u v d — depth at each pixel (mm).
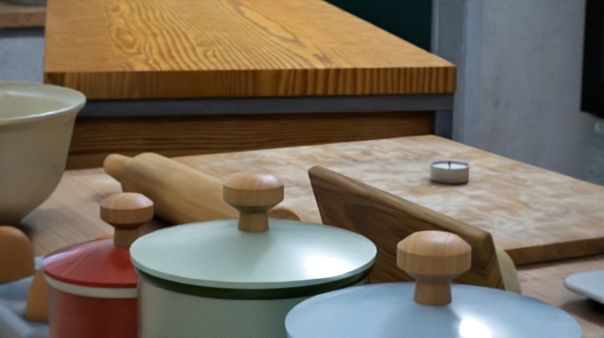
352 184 835
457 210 1274
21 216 1241
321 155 1517
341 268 661
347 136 1772
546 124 4720
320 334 562
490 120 4613
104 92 1673
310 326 571
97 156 1724
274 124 1753
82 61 1745
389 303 580
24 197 1210
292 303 649
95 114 1689
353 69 1718
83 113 1686
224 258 660
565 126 4758
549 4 4635
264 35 2039
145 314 678
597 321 1018
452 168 1377
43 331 897
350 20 2256
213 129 1742
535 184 1384
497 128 4631
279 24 2188
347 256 676
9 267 1000
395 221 796
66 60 1753
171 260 666
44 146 1206
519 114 4661
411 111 1780
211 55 1813
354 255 680
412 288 603
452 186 1372
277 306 647
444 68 1737
